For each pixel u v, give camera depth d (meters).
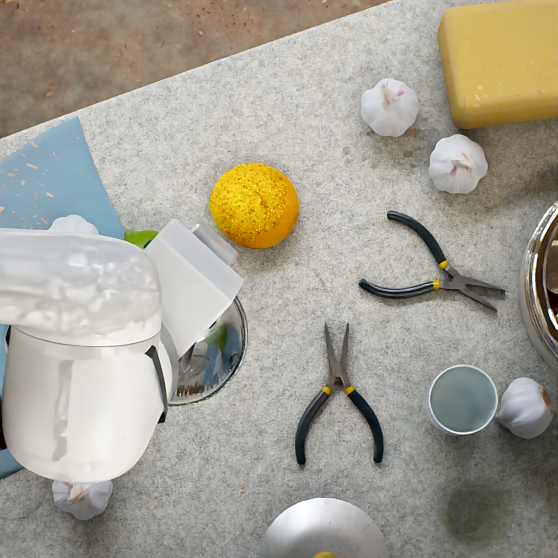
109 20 2.188
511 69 1.216
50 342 0.694
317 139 1.275
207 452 1.236
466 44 1.220
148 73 2.174
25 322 0.687
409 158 1.272
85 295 0.687
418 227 1.256
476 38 1.221
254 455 1.235
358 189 1.268
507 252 1.259
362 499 1.229
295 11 2.187
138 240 1.206
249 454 1.235
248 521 1.227
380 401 1.241
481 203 1.266
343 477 1.232
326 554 1.129
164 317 0.805
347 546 1.151
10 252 0.688
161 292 0.725
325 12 2.186
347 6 2.188
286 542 1.155
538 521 1.225
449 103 1.263
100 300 0.690
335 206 1.266
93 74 2.175
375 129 1.249
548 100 1.216
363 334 1.250
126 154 1.275
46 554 1.224
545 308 1.183
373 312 1.252
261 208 1.231
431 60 1.285
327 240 1.262
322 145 1.274
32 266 0.684
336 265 1.259
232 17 2.186
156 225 1.265
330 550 1.150
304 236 1.263
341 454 1.235
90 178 1.270
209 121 1.278
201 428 1.239
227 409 1.241
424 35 1.289
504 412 1.204
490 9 1.225
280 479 1.232
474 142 1.244
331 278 1.257
